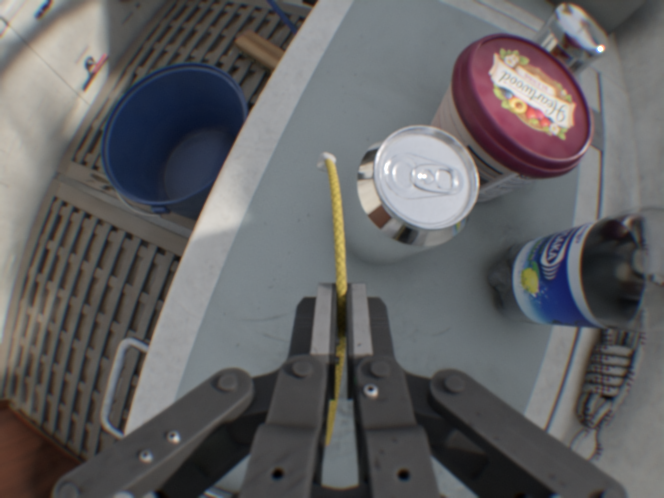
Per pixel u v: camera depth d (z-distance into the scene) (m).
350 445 0.245
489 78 0.181
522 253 0.224
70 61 0.547
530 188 0.292
